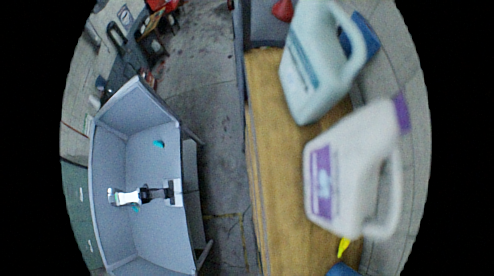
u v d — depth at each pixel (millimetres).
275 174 322
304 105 270
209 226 1719
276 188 315
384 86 185
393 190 63
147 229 931
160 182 1038
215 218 1744
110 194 461
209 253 1628
